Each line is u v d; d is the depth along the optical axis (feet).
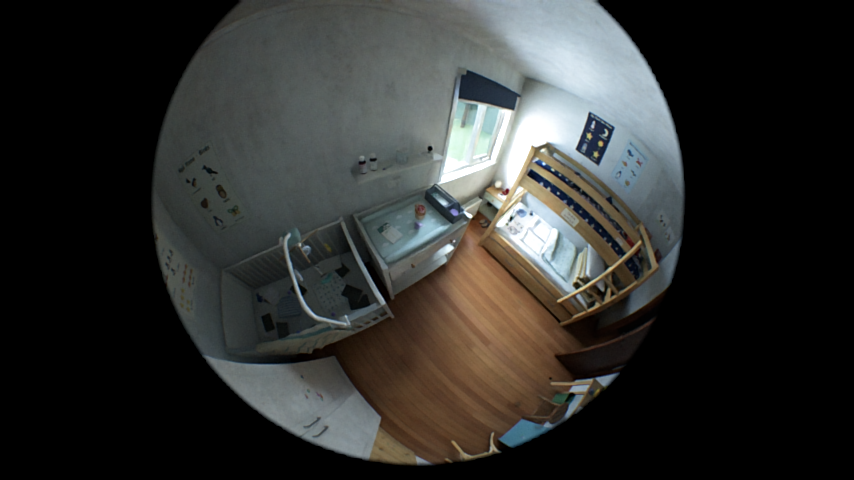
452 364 3.126
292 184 2.441
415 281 5.143
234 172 1.423
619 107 1.174
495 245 6.224
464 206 7.153
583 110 3.161
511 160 7.280
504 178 8.043
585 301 2.831
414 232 3.817
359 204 3.896
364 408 1.305
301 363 1.360
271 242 2.647
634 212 1.961
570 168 4.569
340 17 1.070
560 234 5.351
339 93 2.058
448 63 2.750
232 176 1.415
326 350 2.969
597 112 2.622
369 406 1.508
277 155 1.948
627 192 2.263
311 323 2.509
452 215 4.059
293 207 2.699
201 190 0.880
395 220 4.056
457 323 4.358
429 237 3.618
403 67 2.354
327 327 1.731
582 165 4.021
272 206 2.324
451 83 3.194
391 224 3.941
